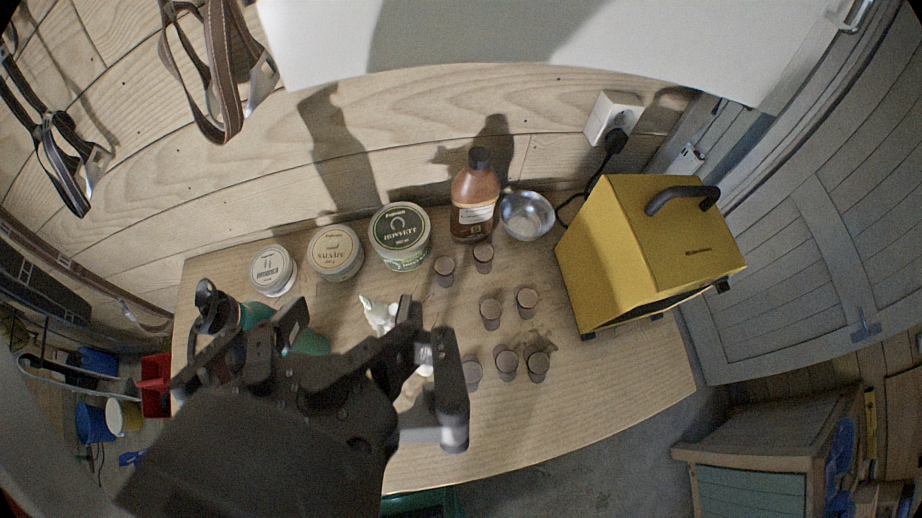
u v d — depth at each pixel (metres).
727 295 1.076
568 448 0.399
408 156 0.452
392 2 0.091
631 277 0.314
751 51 0.111
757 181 0.824
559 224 0.584
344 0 0.084
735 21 0.092
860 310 0.351
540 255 0.550
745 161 0.862
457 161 0.488
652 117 0.448
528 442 0.404
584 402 0.433
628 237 0.310
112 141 0.198
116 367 0.980
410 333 0.135
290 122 0.329
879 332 0.269
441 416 0.088
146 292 0.571
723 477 0.689
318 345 0.397
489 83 0.354
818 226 0.545
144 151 0.249
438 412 0.089
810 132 0.499
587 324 0.436
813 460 0.307
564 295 0.516
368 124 0.375
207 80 0.197
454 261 0.536
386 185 0.503
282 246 0.532
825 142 0.432
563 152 0.515
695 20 0.100
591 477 1.041
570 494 1.007
